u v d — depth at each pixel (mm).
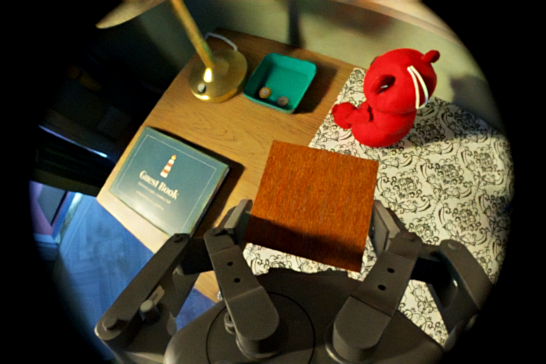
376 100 227
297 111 375
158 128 429
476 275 65
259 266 325
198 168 365
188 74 448
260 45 428
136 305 68
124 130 1519
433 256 85
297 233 120
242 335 50
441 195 297
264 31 420
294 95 380
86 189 683
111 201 413
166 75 993
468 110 315
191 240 110
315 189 125
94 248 1340
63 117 1088
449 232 284
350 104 320
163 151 388
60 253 1404
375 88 208
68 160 817
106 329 58
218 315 65
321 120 362
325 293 70
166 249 96
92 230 1377
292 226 121
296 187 127
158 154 389
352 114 286
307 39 384
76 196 1477
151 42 723
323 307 65
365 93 237
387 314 52
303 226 120
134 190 382
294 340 56
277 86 392
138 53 892
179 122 421
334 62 384
